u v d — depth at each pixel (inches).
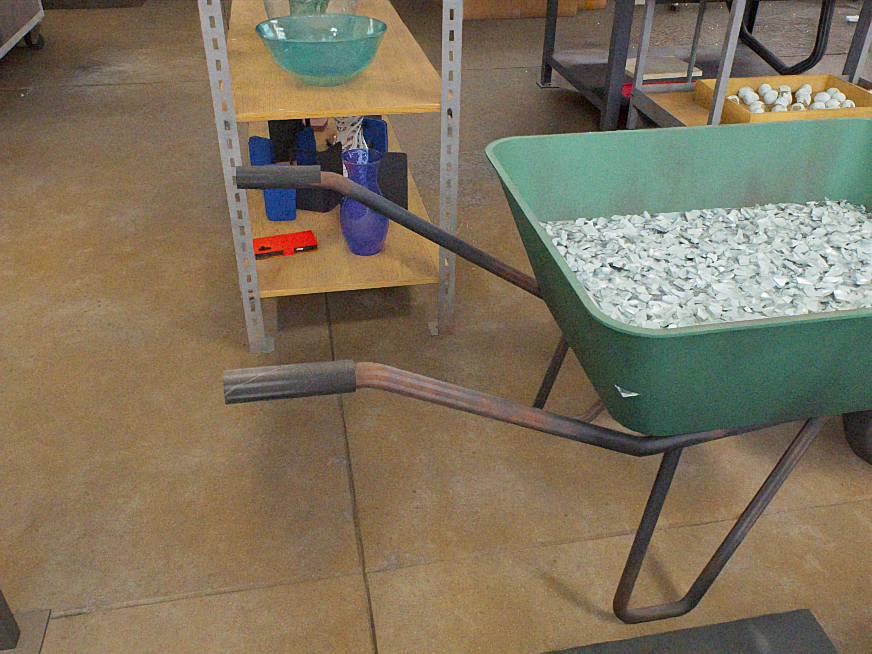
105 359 69.69
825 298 44.52
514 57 156.20
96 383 66.79
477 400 34.54
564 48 162.56
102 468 58.26
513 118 125.35
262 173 47.59
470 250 51.41
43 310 76.30
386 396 65.78
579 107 130.38
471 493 56.57
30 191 99.63
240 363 69.43
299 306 77.46
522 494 56.54
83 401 64.76
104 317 75.39
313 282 69.04
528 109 129.20
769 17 189.50
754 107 96.86
